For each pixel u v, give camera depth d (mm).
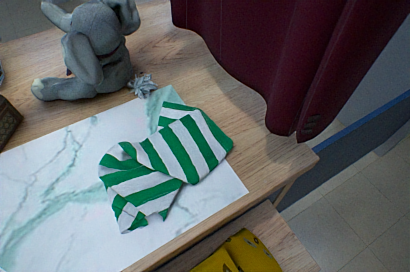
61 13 493
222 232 646
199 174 471
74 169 492
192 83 627
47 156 507
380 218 1377
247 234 622
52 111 570
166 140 508
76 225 435
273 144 534
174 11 548
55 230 430
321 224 1353
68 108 575
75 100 589
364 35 205
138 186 447
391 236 1326
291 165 507
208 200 464
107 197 463
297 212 1385
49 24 2275
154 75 639
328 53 234
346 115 1671
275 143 535
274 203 805
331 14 252
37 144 521
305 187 1076
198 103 592
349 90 287
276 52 373
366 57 238
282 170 501
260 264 551
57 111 570
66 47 422
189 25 558
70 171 490
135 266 403
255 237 621
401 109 928
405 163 1568
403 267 1247
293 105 360
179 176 457
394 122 1088
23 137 531
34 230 429
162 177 467
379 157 1587
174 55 683
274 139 541
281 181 488
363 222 1363
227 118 569
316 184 1211
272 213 675
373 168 1544
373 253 1279
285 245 632
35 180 478
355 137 836
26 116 561
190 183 471
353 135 790
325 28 264
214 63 669
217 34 457
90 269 399
